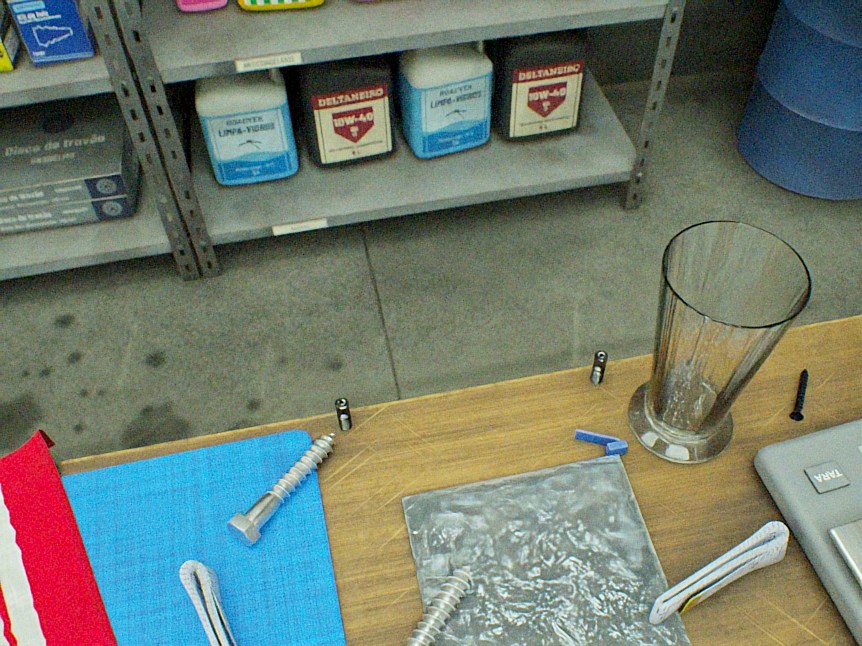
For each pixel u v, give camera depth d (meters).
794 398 0.516
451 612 0.435
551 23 1.515
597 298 1.762
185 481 0.485
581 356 1.666
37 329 1.738
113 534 0.464
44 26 1.391
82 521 0.470
